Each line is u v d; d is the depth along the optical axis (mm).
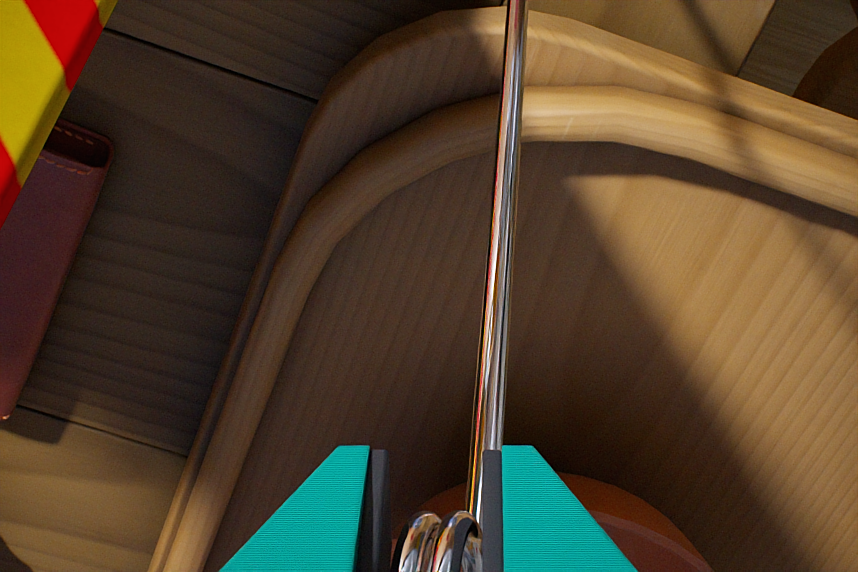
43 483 568
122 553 586
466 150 424
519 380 487
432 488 516
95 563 590
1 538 586
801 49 1273
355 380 492
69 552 587
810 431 491
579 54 421
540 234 455
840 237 448
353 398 497
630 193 445
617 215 450
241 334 486
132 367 533
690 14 443
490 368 208
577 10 445
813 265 455
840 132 431
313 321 480
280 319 462
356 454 167
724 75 432
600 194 446
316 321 480
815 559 522
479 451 195
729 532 518
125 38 462
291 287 455
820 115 433
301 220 448
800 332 469
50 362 535
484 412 201
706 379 482
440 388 492
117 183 490
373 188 433
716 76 430
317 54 459
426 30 424
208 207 493
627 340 475
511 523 154
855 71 645
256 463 516
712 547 522
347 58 459
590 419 494
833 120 434
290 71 463
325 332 482
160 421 546
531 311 472
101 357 532
